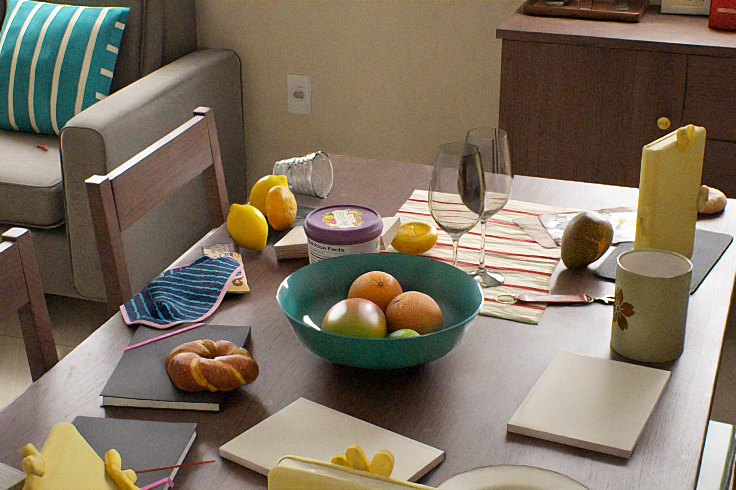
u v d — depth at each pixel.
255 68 4.017
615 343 1.742
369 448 1.497
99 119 3.274
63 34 3.639
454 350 1.747
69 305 3.656
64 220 3.439
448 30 3.777
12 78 3.659
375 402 1.617
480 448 1.519
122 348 1.750
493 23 3.728
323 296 1.802
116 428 1.531
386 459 1.067
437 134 3.906
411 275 1.824
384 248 1.972
